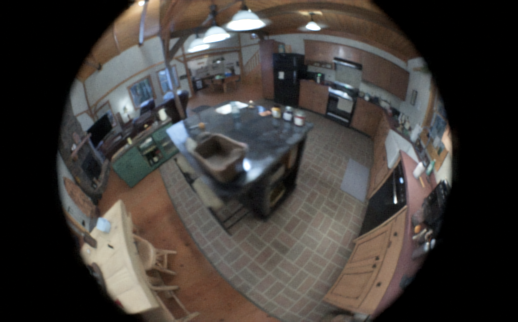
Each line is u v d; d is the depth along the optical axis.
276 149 0.750
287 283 0.787
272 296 0.695
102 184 1.543
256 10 1.121
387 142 1.087
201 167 0.690
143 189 1.713
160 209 1.445
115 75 2.070
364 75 1.663
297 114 0.884
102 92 1.864
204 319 0.423
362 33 0.893
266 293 0.727
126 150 1.385
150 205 1.482
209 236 1.212
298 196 1.512
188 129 1.066
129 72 2.664
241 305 0.625
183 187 1.735
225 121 1.082
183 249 1.067
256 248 1.106
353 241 0.925
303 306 0.543
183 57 4.375
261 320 0.470
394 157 0.778
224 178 0.561
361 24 0.569
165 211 1.427
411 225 0.216
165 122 1.823
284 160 1.135
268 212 1.218
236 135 0.894
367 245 0.603
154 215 1.363
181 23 1.002
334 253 0.916
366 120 2.109
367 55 1.248
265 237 1.188
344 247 0.929
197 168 0.686
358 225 1.062
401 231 0.284
